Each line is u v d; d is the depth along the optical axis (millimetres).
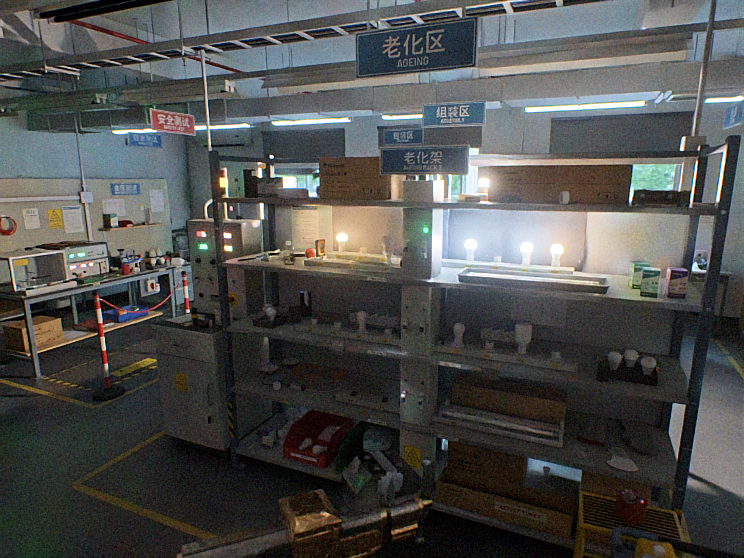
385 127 7411
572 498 2409
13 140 6431
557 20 4271
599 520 1942
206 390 3072
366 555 2176
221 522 2600
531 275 2318
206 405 3100
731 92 3499
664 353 2445
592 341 2576
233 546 1914
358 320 2675
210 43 3130
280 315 3143
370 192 2473
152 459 3183
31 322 4383
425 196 2272
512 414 2638
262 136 8414
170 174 8865
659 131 6009
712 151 1969
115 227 5676
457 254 2781
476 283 2250
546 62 2884
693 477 2999
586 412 2663
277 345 3428
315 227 3135
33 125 6530
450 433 2447
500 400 2651
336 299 3183
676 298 1976
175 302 5920
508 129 6742
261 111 5022
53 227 5156
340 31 2870
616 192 2054
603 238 2455
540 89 3908
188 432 3222
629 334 2494
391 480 2162
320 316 3121
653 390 2032
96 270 5199
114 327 5362
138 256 5659
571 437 2411
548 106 5065
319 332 2764
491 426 2462
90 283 4841
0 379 4448
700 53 5378
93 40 4147
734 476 3010
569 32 4618
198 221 3281
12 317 5983
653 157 2284
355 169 2477
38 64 3829
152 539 2477
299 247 3217
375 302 3067
